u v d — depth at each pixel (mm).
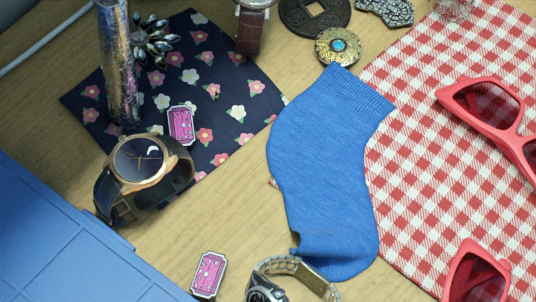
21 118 1073
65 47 1110
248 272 1009
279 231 1028
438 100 1085
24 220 995
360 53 1106
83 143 1063
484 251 1003
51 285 969
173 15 1126
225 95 1088
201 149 1061
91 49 1110
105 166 985
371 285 1006
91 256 983
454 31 1129
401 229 1030
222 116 1077
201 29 1120
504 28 1130
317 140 1065
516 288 1005
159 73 1098
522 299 1001
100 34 962
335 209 1035
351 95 1088
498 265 995
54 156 1056
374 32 1128
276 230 1028
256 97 1085
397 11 1132
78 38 1115
